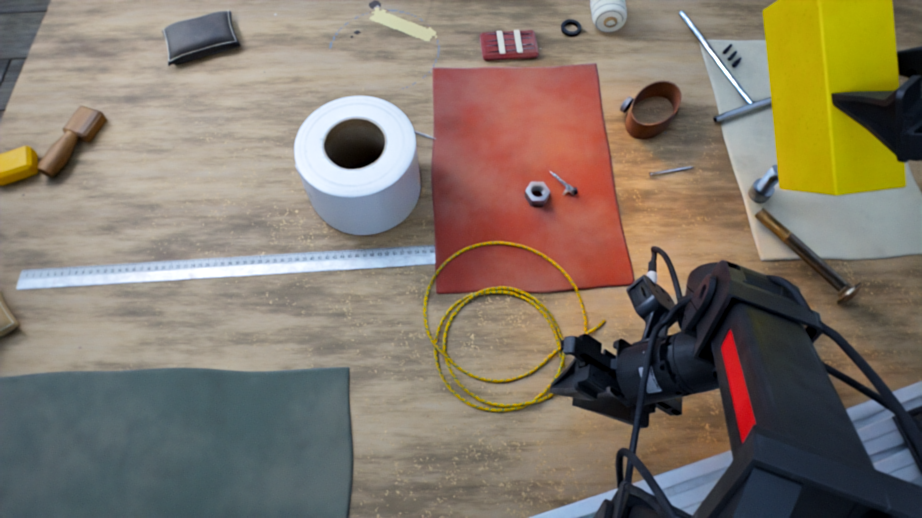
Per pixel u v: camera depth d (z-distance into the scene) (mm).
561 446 713
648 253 825
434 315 783
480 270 810
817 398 324
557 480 696
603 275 808
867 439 679
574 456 708
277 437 712
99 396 729
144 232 830
